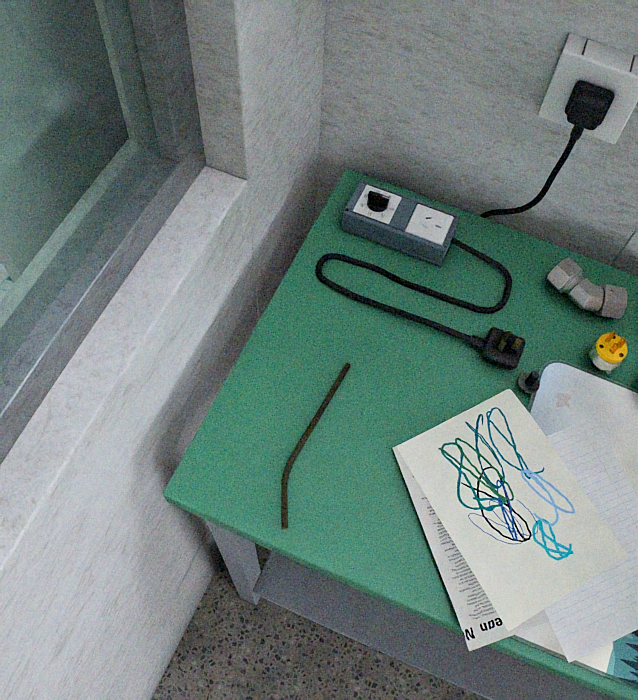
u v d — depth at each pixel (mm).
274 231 877
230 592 1377
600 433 716
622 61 617
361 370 748
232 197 704
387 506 678
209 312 762
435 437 713
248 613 1358
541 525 665
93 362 610
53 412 586
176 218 689
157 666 1214
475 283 807
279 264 961
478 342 753
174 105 607
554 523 668
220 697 1282
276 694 1287
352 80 801
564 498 680
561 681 1126
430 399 734
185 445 868
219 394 730
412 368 751
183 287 663
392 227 800
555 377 747
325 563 650
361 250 824
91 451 604
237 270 798
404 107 803
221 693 1285
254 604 1349
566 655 609
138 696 1159
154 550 914
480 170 834
